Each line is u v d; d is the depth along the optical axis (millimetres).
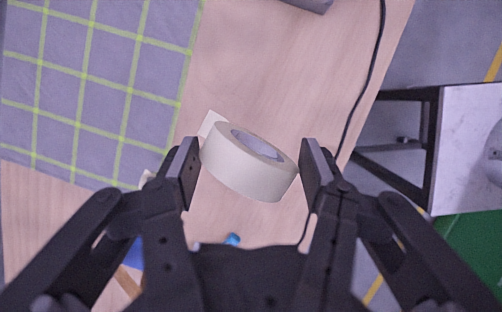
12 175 492
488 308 53
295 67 403
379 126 1251
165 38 401
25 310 53
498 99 443
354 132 427
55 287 60
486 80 1151
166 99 429
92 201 83
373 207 88
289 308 56
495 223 1008
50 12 398
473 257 1058
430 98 491
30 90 438
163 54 409
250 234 495
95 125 450
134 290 421
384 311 1581
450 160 483
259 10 382
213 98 425
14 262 560
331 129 428
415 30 1115
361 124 422
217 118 153
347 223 70
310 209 107
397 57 1154
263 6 380
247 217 485
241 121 433
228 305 56
